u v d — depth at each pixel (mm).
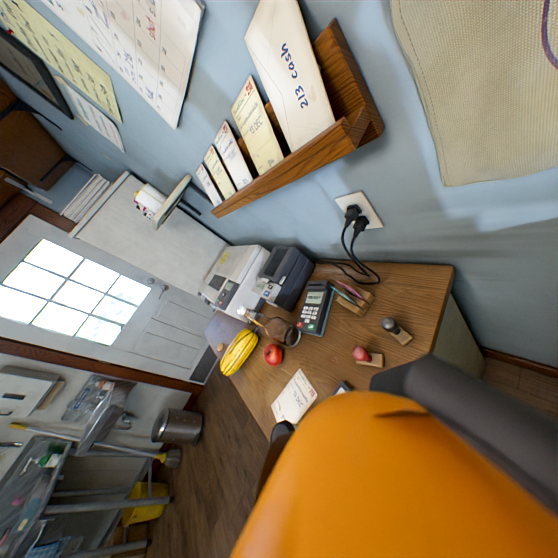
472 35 162
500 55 157
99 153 1008
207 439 1741
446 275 422
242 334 726
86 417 1666
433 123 232
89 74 483
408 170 311
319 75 224
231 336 924
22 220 1414
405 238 452
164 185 952
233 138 411
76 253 1583
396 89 233
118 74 438
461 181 266
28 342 1473
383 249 533
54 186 1489
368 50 216
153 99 439
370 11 192
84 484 1710
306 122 268
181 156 624
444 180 283
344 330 524
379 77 231
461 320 559
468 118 206
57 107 720
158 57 344
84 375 1659
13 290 1419
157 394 1980
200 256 1209
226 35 270
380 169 333
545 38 135
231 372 711
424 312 414
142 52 350
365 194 396
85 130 825
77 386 1640
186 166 667
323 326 566
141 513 1566
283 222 682
